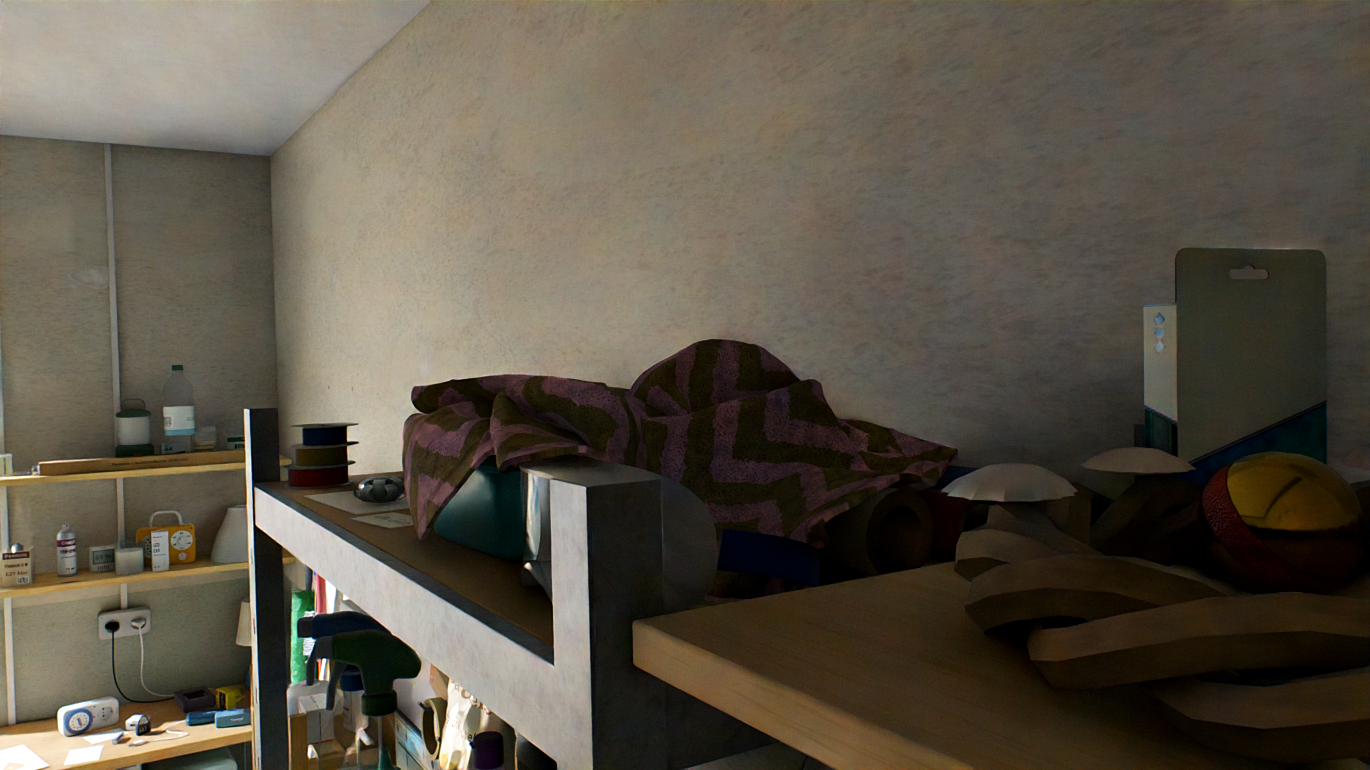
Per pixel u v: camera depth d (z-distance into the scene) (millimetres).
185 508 3026
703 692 341
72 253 2864
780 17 953
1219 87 600
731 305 1037
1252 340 493
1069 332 694
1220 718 236
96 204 2895
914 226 815
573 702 405
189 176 3023
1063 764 242
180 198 3010
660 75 1142
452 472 618
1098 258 673
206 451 2896
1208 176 607
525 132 1467
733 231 1030
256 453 1091
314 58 2134
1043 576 285
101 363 2905
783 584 504
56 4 1782
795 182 942
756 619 379
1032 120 714
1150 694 262
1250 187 586
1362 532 367
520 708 459
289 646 3128
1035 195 714
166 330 2994
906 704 285
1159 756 246
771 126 970
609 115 1248
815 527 544
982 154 753
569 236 1354
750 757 1034
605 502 393
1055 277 702
